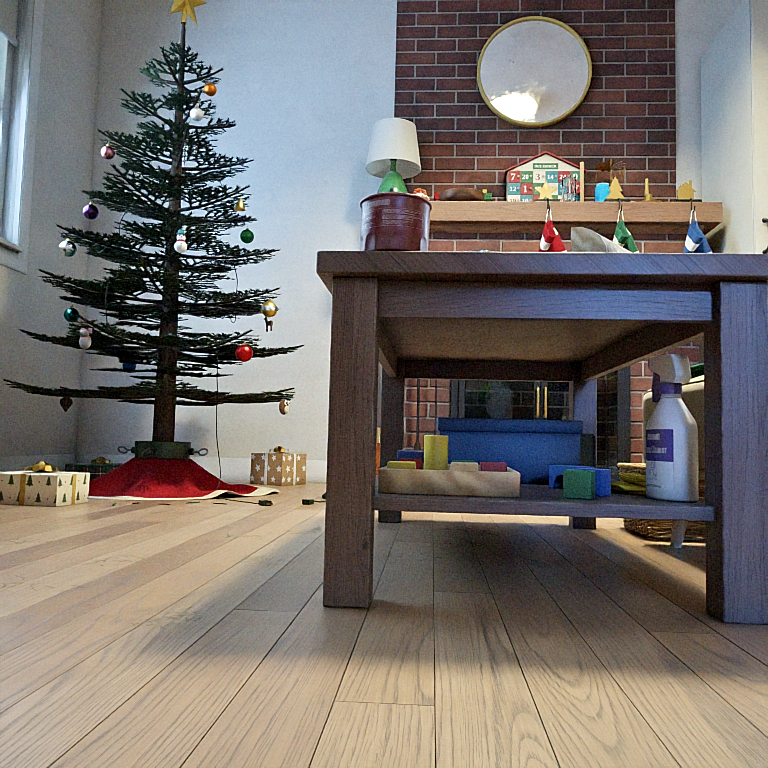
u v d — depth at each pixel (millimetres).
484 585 1077
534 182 3360
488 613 902
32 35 3044
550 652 740
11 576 1056
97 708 559
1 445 2888
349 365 937
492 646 756
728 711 587
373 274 932
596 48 3472
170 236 2550
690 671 689
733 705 601
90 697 582
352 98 3548
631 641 789
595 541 1598
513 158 3456
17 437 2998
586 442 1519
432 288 958
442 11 3539
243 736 514
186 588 1004
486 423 1327
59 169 3289
